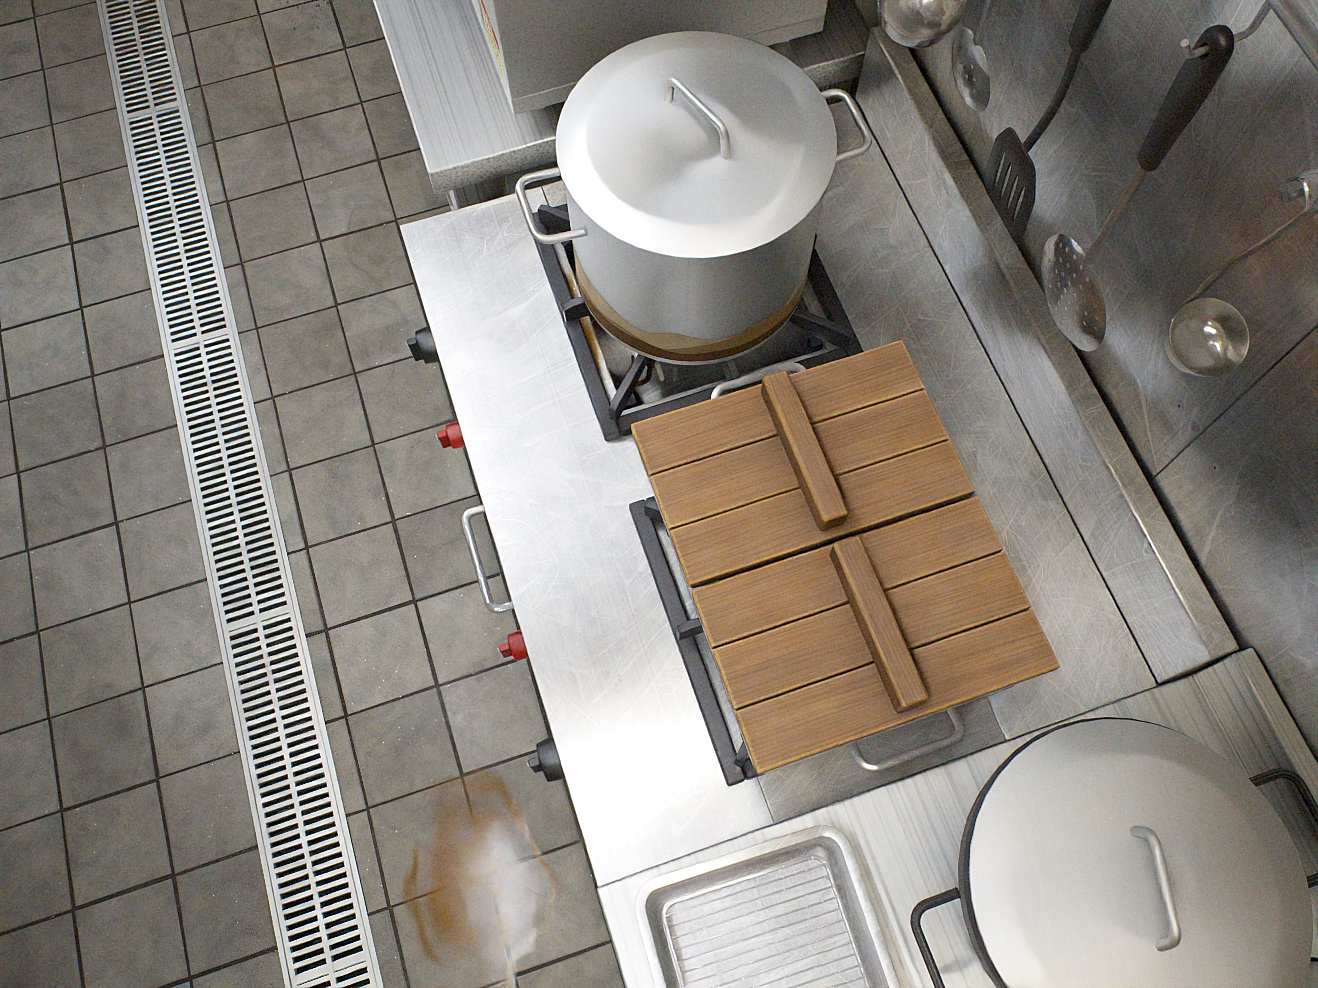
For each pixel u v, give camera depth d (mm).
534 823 1717
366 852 1704
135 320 2069
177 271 2110
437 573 1874
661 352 1092
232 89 2277
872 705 877
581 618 1063
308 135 2230
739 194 936
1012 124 1036
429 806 1729
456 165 1214
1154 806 826
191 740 1771
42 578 1877
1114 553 1036
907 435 966
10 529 1913
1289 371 779
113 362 2036
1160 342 916
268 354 2039
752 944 906
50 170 2204
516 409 1149
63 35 2336
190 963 1645
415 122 1236
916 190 1213
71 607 1858
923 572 918
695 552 927
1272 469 829
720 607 908
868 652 893
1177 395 916
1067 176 974
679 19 1158
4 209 2169
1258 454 840
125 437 1977
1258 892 805
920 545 927
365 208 2161
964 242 1139
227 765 1755
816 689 882
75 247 2133
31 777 1751
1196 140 799
